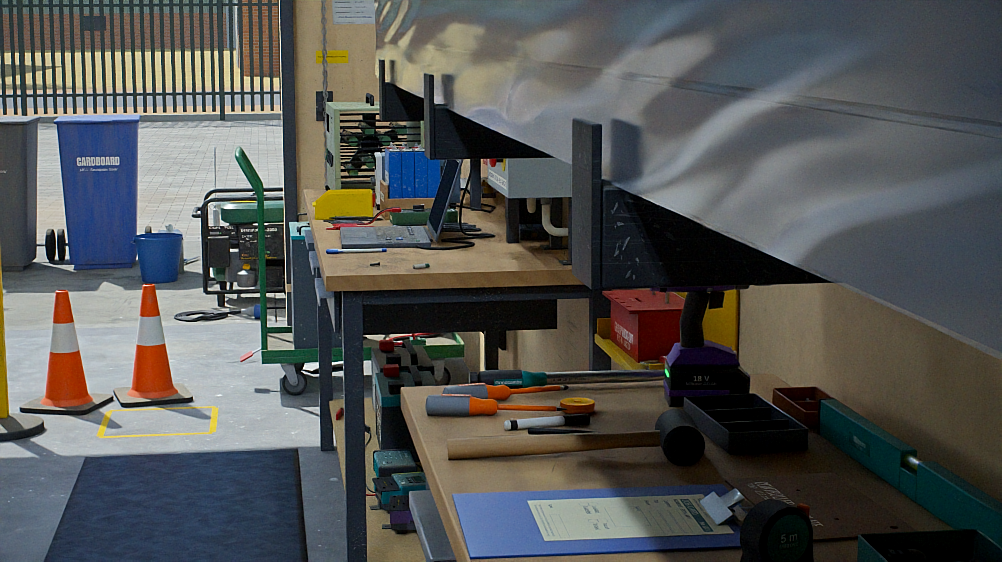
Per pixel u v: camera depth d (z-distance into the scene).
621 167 0.769
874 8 0.448
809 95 0.503
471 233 4.227
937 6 0.406
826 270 0.492
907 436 2.131
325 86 7.324
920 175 0.420
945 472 1.816
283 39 7.384
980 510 1.704
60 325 6.086
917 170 0.422
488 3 1.196
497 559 1.681
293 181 7.490
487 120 1.218
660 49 0.689
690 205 0.647
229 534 4.605
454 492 1.921
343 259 3.816
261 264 6.220
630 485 1.947
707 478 1.976
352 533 3.694
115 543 4.526
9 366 6.888
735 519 1.797
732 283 0.781
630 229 0.769
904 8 0.427
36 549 4.482
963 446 1.958
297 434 5.736
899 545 1.637
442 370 6.400
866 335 2.270
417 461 4.712
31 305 8.384
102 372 6.765
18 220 9.477
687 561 1.672
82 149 9.450
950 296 0.403
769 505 1.632
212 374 6.721
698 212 0.636
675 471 2.007
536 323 3.965
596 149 0.761
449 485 1.951
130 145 9.502
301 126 7.552
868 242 0.457
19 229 9.489
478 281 3.624
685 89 0.650
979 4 0.382
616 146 0.779
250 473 5.230
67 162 9.448
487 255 3.872
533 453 2.061
